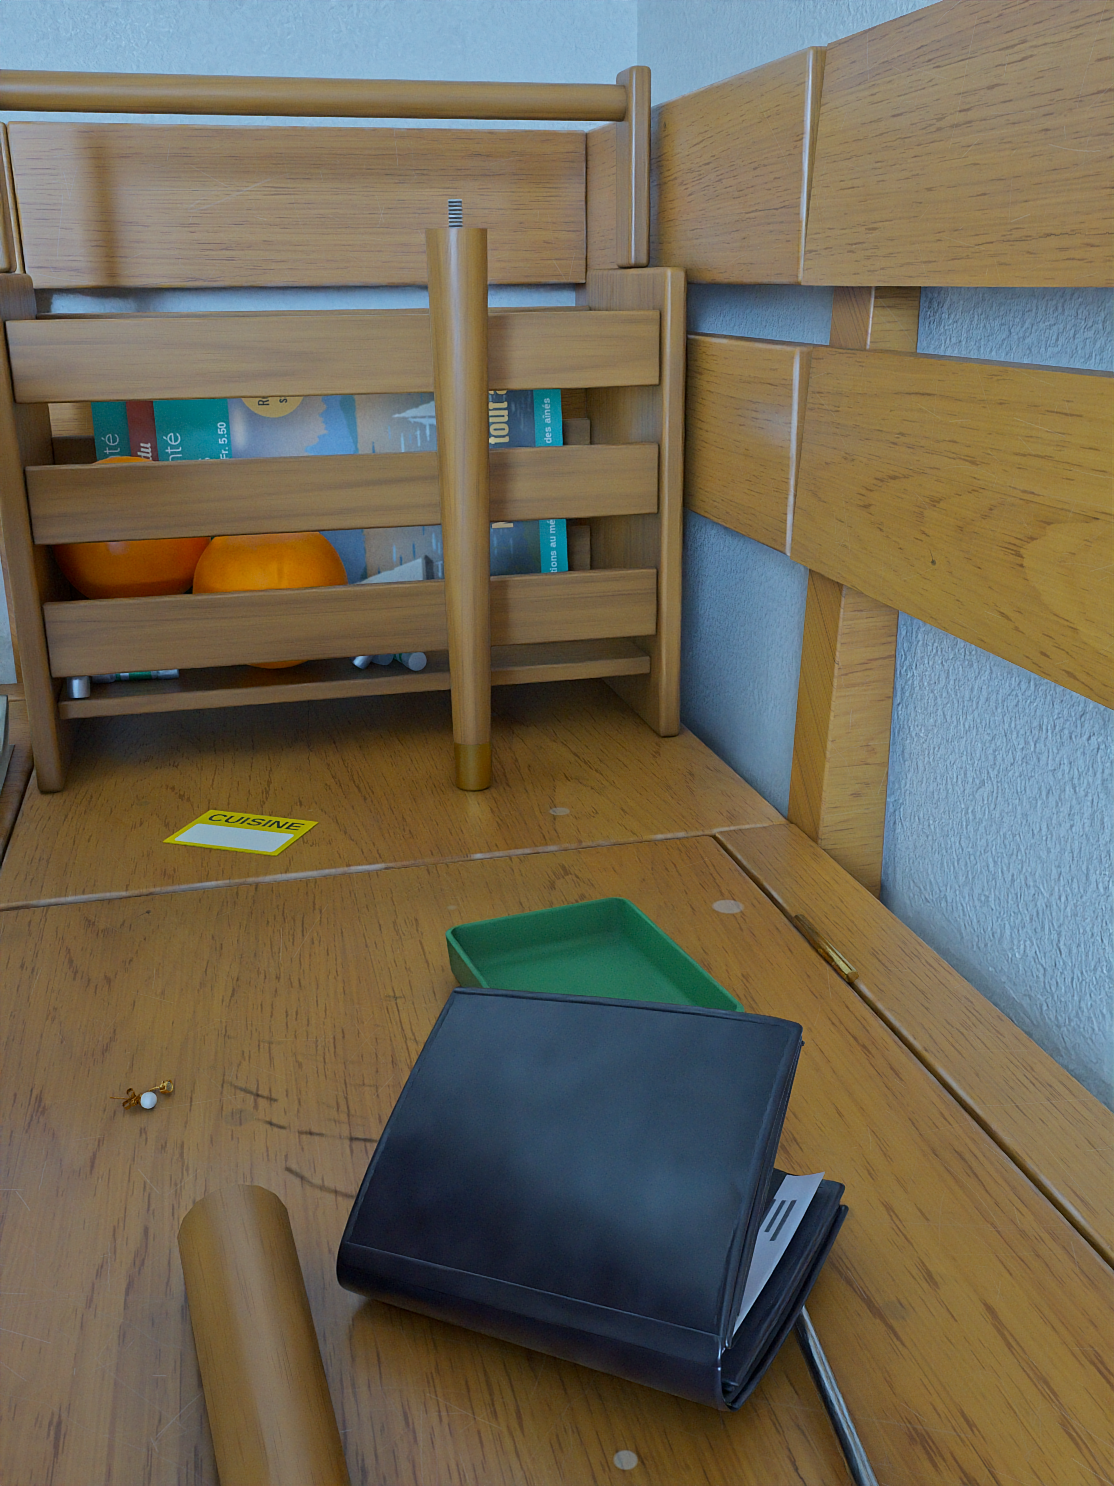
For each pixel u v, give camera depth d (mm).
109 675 888
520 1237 395
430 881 722
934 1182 480
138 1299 430
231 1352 368
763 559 939
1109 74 471
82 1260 447
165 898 706
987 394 564
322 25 1049
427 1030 580
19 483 795
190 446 946
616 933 650
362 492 848
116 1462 371
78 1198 477
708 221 830
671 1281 370
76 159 987
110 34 1018
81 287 1012
